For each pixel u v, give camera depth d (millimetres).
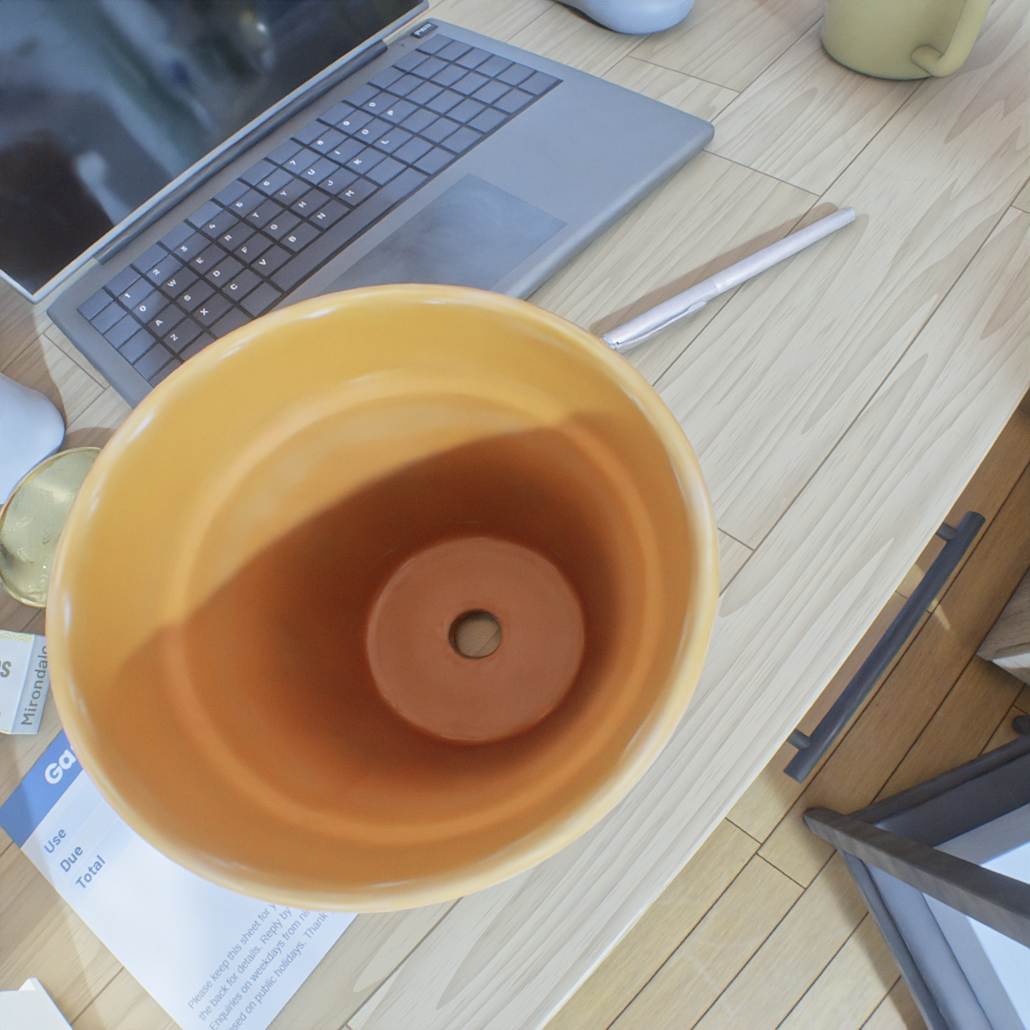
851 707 275
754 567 242
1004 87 308
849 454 252
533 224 302
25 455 300
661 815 217
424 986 208
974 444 244
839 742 825
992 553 875
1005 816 630
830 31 321
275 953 218
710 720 225
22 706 256
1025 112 300
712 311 285
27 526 289
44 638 270
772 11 356
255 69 338
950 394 253
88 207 325
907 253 280
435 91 350
